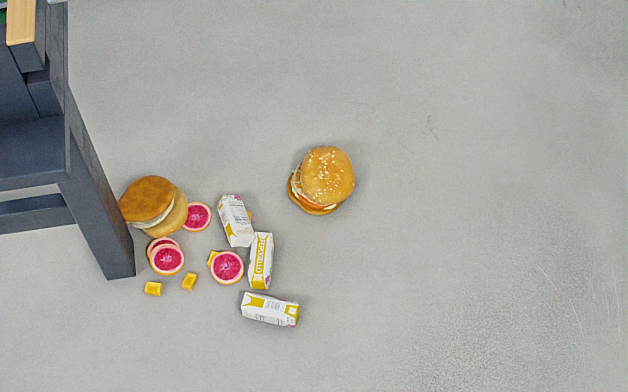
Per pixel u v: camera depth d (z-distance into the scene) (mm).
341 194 1817
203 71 2039
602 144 1928
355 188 1891
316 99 1996
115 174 1920
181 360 1726
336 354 1726
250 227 1793
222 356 1729
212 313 1770
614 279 1781
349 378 1703
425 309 1764
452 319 1752
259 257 1774
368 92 2002
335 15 2105
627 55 2039
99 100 2010
